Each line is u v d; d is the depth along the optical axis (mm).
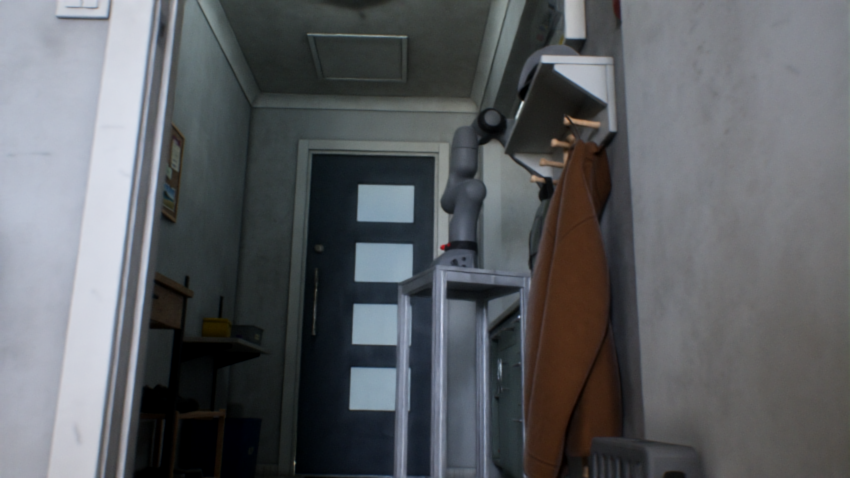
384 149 4585
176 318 2241
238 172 4352
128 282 1054
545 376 1463
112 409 1006
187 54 3299
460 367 4277
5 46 1136
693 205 851
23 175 1084
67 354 1003
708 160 811
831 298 572
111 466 1007
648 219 1007
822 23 593
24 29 1144
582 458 1597
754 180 703
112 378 1013
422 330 4348
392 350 4315
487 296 2831
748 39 722
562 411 1412
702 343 816
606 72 1624
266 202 4503
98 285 1028
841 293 559
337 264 4437
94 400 989
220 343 3275
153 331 2936
